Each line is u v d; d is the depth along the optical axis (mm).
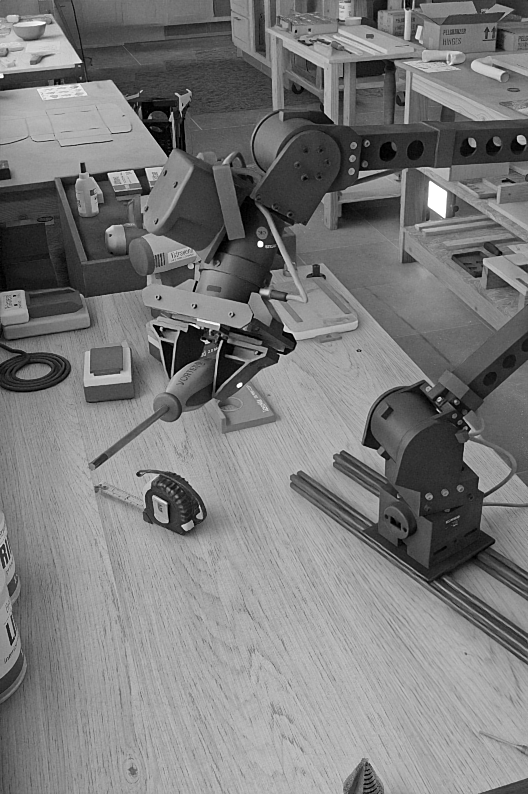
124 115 2937
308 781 815
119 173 2248
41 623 995
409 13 4423
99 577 1057
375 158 789
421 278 3867
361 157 784
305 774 822
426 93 3506
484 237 3747
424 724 866
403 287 3793
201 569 1065
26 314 1563
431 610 997
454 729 859
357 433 1302
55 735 865
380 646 954
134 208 1541
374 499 1170
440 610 996
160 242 1364
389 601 1011
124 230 1809
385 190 4366
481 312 3392
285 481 1209
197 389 756
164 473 1103
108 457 642
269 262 788
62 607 1016
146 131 2762
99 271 1784
